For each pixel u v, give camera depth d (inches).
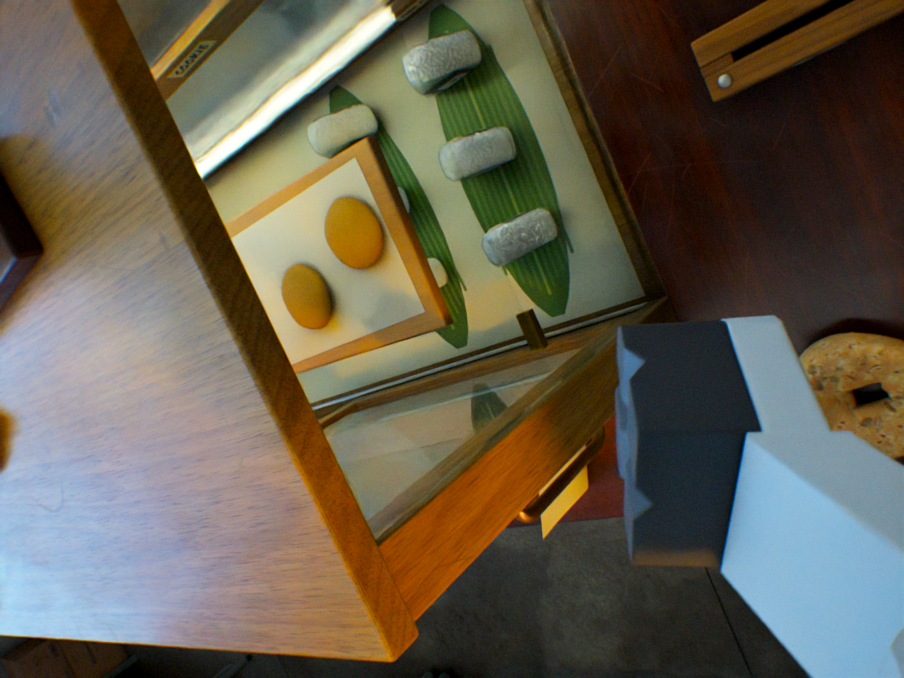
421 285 21.20
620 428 2.88
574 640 89.07
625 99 20.74
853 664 2.10
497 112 27.58
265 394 12.66
